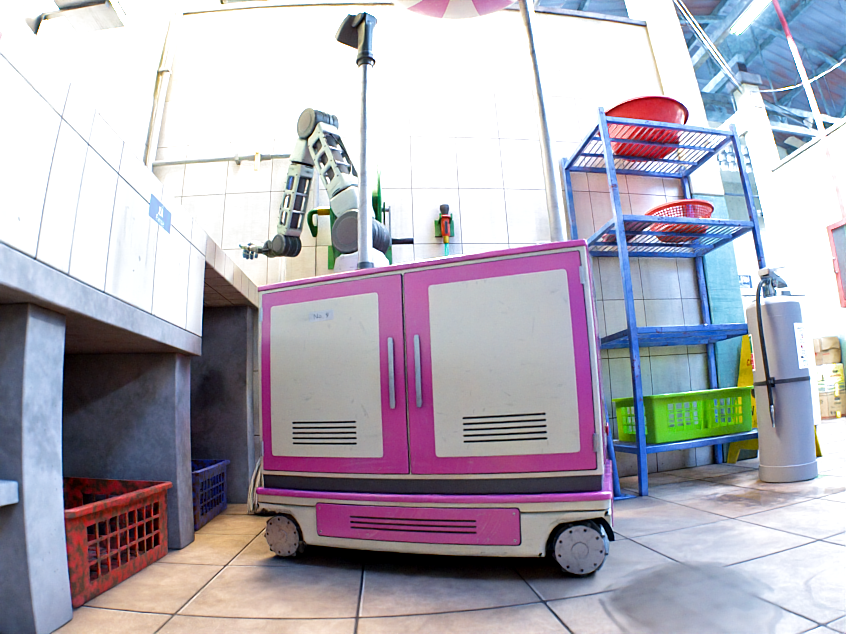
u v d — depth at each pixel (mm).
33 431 599
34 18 1138
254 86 2184
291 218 1686
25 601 532
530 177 2226
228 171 2090
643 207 2264
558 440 897
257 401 1937
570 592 793
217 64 2187
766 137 4324
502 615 721
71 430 1111
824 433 2578
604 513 845
